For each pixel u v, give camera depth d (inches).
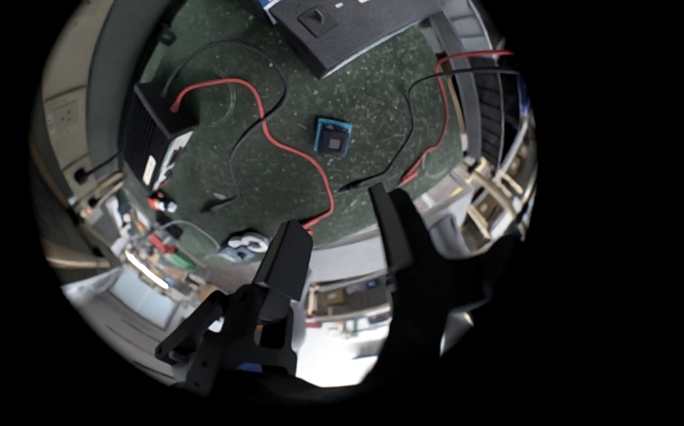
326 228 10.59
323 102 6.99
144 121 6.22
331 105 6.97
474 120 7.73
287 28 3.01
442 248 11.08
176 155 8.85
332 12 2.51
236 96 7.61
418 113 5.96
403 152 7.09
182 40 6.38
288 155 8.57
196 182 11.06
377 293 48.53
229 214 11.89
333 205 9.32
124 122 10.32
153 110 5.88
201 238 15.45
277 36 5.89
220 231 13.51
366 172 8.10
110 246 25.04
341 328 35.40
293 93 7.07
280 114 7.65
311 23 2.72
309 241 2.84
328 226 10.46
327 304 51.19
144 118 6.05
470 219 29.37
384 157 7.49
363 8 2.23
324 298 54.05
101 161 10.92
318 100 6.99
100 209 14.88
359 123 7.05
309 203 9.78
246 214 11.42
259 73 6.89
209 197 11.48
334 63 3.18
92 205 7.40
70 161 3.50
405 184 7.87
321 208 9.80
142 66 7.41
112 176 13.54
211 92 7.72
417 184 7.67
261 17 4.63
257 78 7.02
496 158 5.03
